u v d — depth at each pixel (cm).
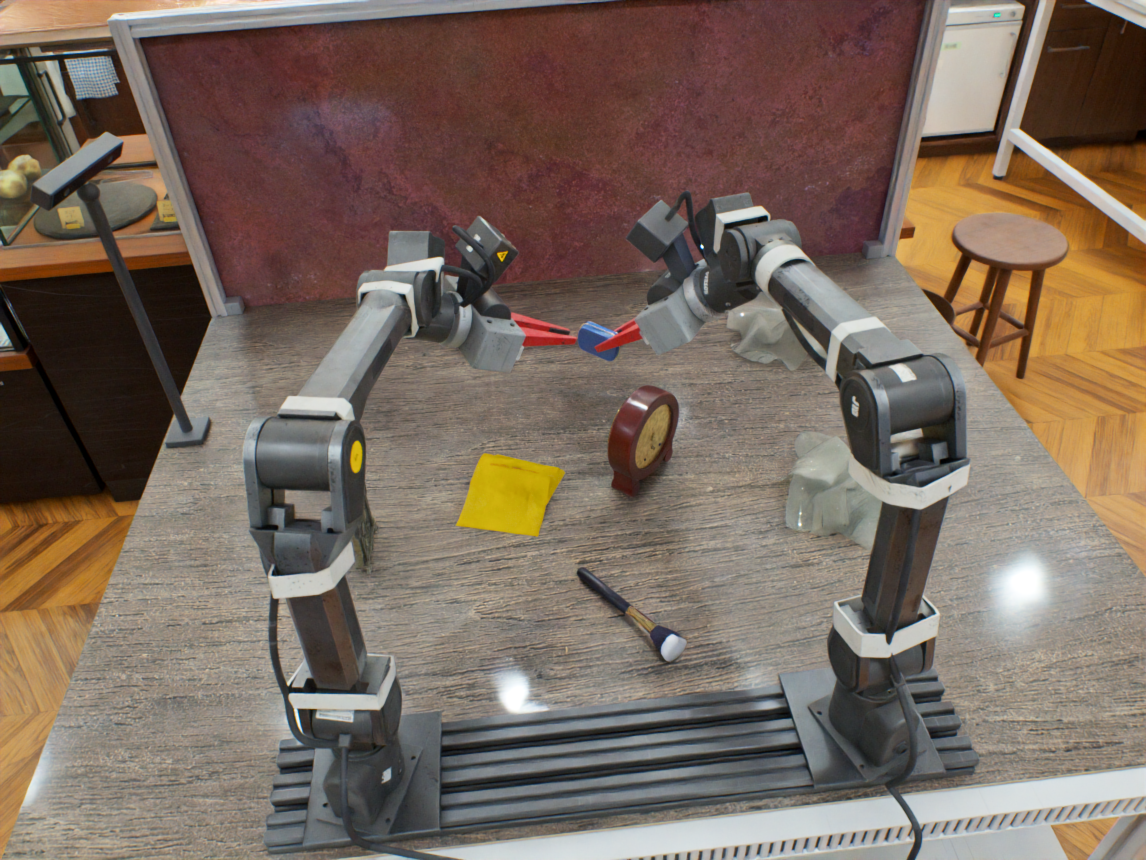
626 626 111.4
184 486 135.4
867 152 166.5
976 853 136.4
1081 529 120.2
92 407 219.2
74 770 99.6
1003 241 238.0
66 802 96.6
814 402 143.9
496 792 92.1
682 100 156.9
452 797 91.9
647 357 155.6
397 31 145.1
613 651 108.6
